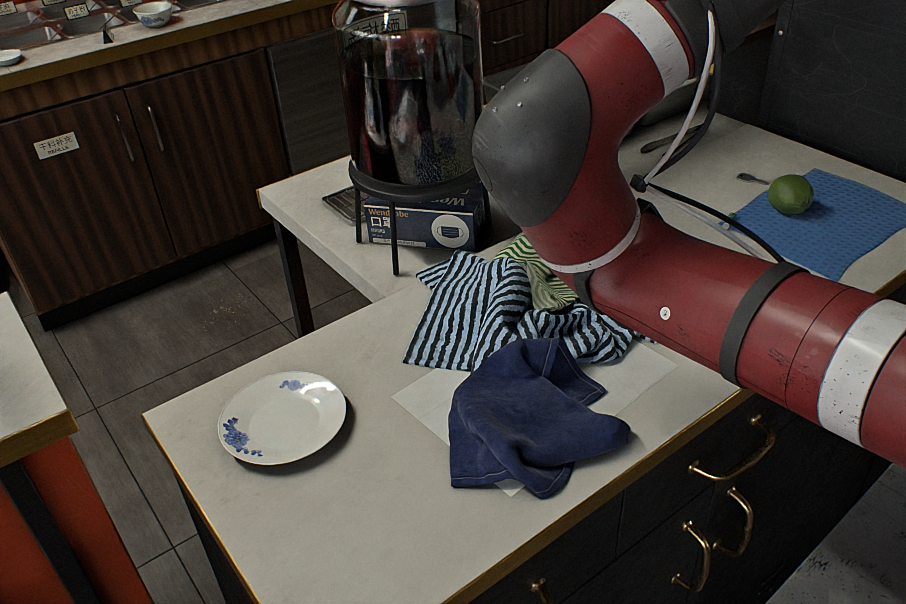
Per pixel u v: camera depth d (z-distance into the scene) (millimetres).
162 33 2262
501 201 663
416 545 799
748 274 625
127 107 2316
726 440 1029
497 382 937
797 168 1366
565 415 900
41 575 858
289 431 924
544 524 811
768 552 1426
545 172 622
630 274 704
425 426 928
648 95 627
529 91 618
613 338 1019
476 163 653
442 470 874
